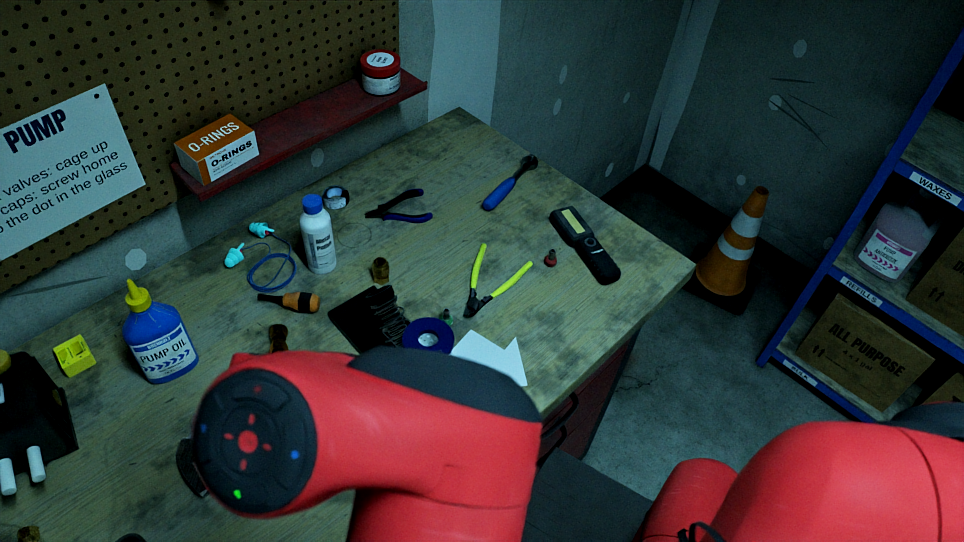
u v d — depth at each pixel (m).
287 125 1.135
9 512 0.845
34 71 0.802
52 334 1.053
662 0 2.041
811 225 2.310
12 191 0.866
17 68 0.783
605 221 1.344
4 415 0.822
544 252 1.273
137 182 1.019
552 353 1.114
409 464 0.310
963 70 1.691
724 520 0.363
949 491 0.318
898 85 1.845
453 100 1.558
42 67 0.807
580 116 2.080
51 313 1.052
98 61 0.861
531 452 0.343
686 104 2.457
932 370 2.089
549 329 1.148
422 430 0.316
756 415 2.072
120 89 0.909
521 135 1.881
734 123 2.343
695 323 2.319
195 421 0.312
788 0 1.967
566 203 1.373
